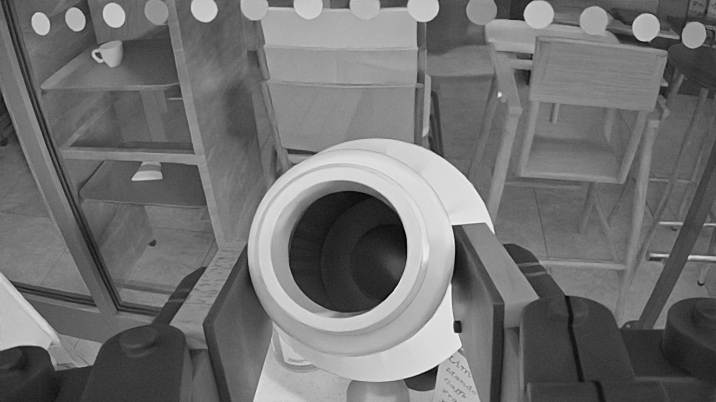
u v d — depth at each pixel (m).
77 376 0.064
